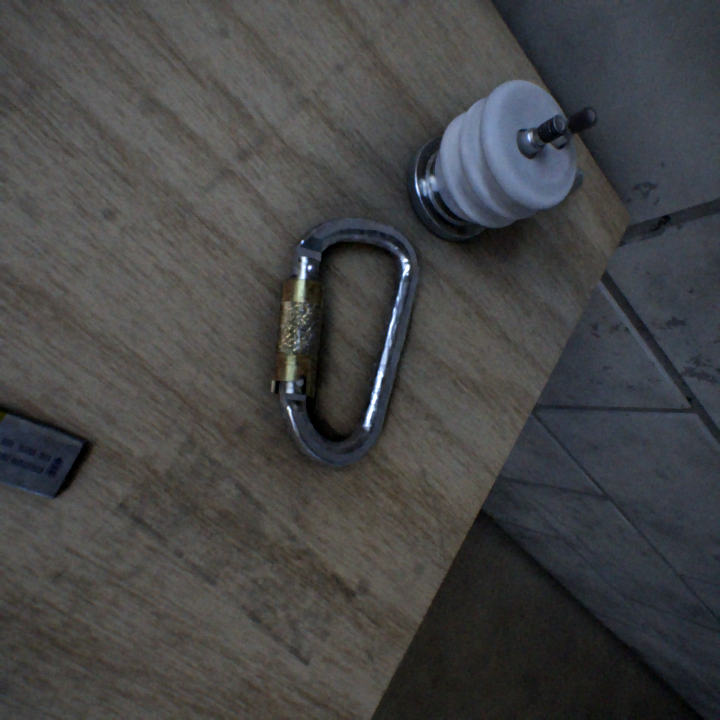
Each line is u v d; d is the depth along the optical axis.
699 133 0.295
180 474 0.177
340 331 0.215
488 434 0.254
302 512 0.199
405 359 0.231
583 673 1.312
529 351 0.275
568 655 1.289
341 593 0.205
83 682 0.157
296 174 0.211
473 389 0.251
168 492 0.174
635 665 1.425
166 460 0.175
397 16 0.247
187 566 0.175
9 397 0.154
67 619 0.156
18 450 0.150
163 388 0.177
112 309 0.171
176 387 0.179
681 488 0.605
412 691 1.042
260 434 0.193
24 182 0.161
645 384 0.495
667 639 1.127
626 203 0.356
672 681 1.416
